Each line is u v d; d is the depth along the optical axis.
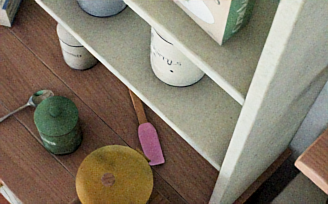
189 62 1.034
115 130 1.404
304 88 0.955
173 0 0.870
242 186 1.254
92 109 1.423
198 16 0.841
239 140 0.901
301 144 1.379
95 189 1.027
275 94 0.797
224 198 1.165
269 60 0.688
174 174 1.366
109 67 1.142
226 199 1.201
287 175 1.546
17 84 1.443
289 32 0.623
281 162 1.386
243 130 0.867
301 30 0.647
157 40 1.010
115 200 1.021
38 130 1.301
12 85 1.441
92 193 1.026
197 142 1.076
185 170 1.371
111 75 1.460
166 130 1.408
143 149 1.374
